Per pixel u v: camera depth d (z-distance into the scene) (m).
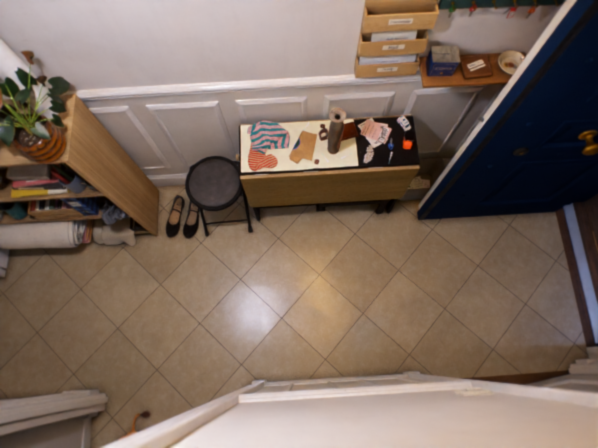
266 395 1.446
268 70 1.787
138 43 1.597
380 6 1.483
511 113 1.539
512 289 2.587
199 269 2.650
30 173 1.955
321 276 2.627
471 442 0.585
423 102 2.070
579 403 0.868
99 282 2.635
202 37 1.588
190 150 2.396
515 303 2.562
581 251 2.643
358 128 2.089
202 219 2.618
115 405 2.426
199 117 2.084
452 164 2.078
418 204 2.754
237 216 2.748
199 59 1.700
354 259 2.654
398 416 0.887
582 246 2.653
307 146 2.049
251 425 0.886
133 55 1.657
